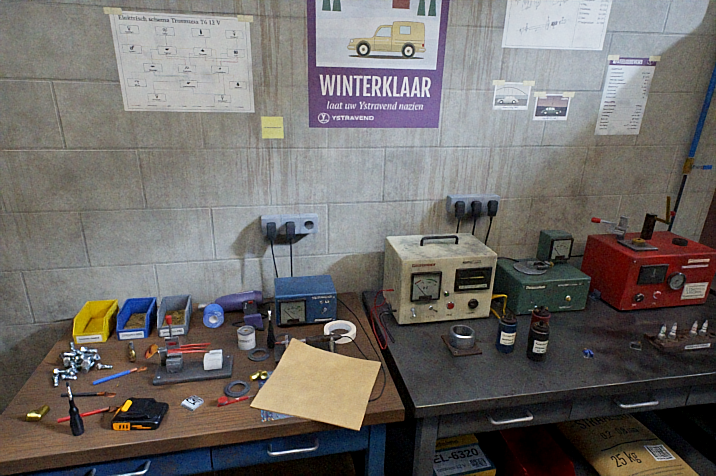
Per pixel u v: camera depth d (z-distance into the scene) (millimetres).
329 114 1641
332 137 1673
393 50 1607
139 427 1154
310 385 1328
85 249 1640
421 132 1733
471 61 1676
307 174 1703
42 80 1435
